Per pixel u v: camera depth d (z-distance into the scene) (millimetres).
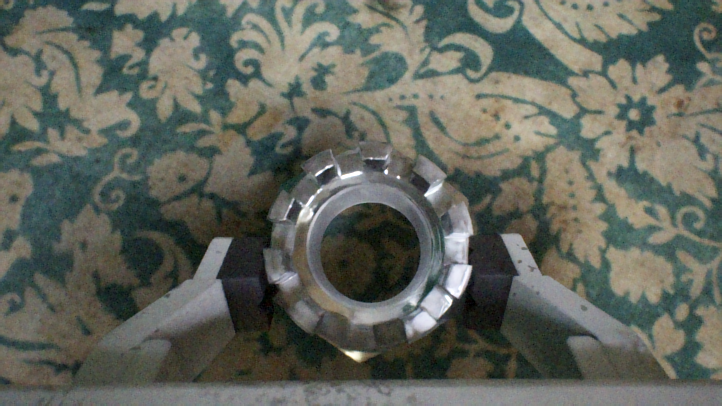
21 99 186
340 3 197
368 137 185
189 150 183
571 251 177
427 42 194
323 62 191
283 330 169
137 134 184
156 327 79
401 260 175
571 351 73
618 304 173
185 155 182
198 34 193
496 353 169
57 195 178
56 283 171
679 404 57
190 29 193
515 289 91
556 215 180
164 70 189
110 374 71
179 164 181
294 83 189
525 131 187
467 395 59
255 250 99
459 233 87
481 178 182
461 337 170
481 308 97
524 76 192
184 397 59
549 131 187
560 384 60
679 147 186
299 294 95
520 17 197
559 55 194
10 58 189
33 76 188
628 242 178
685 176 184
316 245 111
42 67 189
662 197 182
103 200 178
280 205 89
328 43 193
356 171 100
